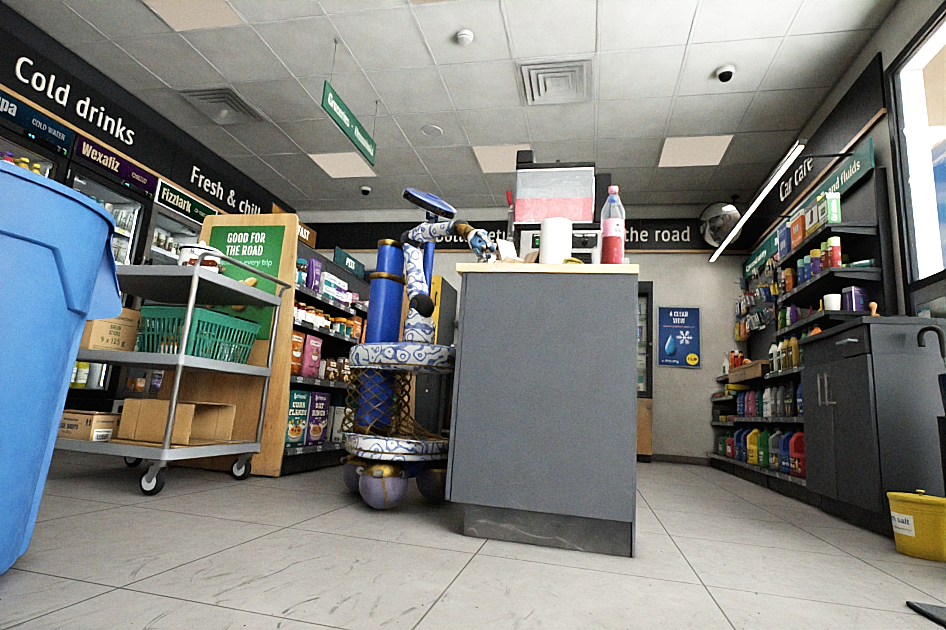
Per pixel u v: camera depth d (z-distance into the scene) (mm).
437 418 5737
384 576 1218
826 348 2684
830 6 3136
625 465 1599
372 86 4258
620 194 5953
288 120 4885
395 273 2422
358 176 5973
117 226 3848
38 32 3847
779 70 3722
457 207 6692
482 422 1721
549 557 1486
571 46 3636
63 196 1067
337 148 5358
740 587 1336
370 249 6835
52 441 1185
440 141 5065
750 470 4129
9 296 992
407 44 3737
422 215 6795
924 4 2805
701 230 5729
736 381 4480
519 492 1651
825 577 1490
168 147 5024
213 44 3892
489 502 1665
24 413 1040
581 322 1716
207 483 2266
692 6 3212
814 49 3495
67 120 4057
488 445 1702
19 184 989
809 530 2205
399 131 4935
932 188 2998
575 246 2302
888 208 3083
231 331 2317
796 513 2650
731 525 2187
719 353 5668
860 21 3232
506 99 4307
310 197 6720
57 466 2421
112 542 1325
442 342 5851
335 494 2229
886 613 1218
